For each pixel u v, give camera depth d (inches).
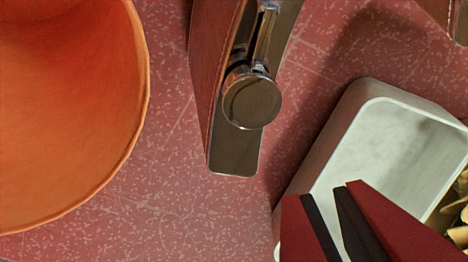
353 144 17.50
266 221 18.47
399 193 17.93
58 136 11.38
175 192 17.66
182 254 18.67
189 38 15.30
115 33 11.85
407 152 17.79
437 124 17.30
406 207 17.55
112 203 17.59
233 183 17.74
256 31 10.79
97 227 17.89
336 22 15.90
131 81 10.04
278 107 10.80
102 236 18.05
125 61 10.69
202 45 13.21
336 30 16.00
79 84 12.26
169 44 15.66
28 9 14.77
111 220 17.84
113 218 17.82
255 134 11.70
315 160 16.62
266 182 17.85
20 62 13.61
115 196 17.49
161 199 17.71
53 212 10.03
